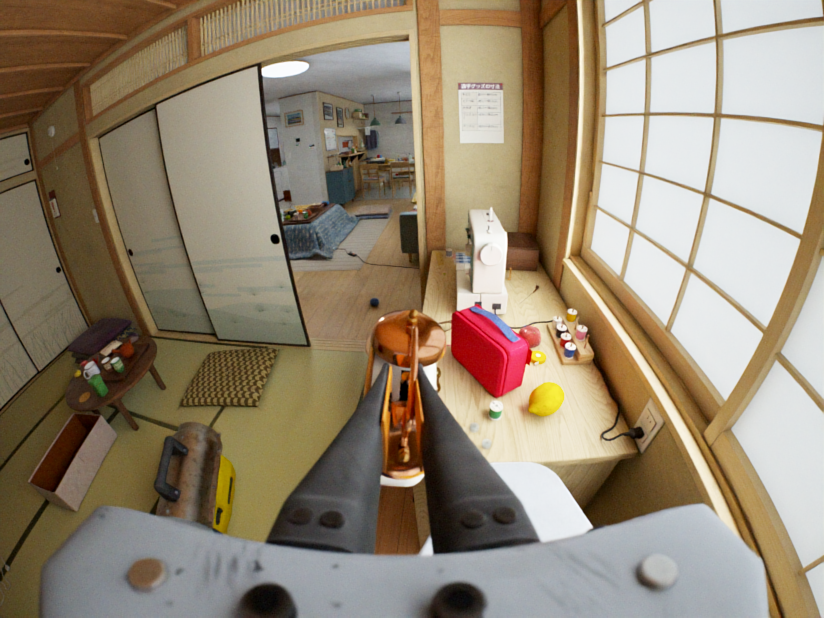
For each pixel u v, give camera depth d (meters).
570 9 0.717
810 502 0.149
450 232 1.632
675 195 0.549
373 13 1.087
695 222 0.492
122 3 0.705
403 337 0.169
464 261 1.285
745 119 0.289
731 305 0.388
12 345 1.429
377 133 8.108
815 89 0.141
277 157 7.588
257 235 1.757
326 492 0.056
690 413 0.440
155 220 1.823
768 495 0.224
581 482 0.657
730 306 0.402
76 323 2.240
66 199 1.672
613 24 0.616
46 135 1.348
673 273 0.584
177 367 1.946
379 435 0.090
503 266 0.981
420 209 1.581
